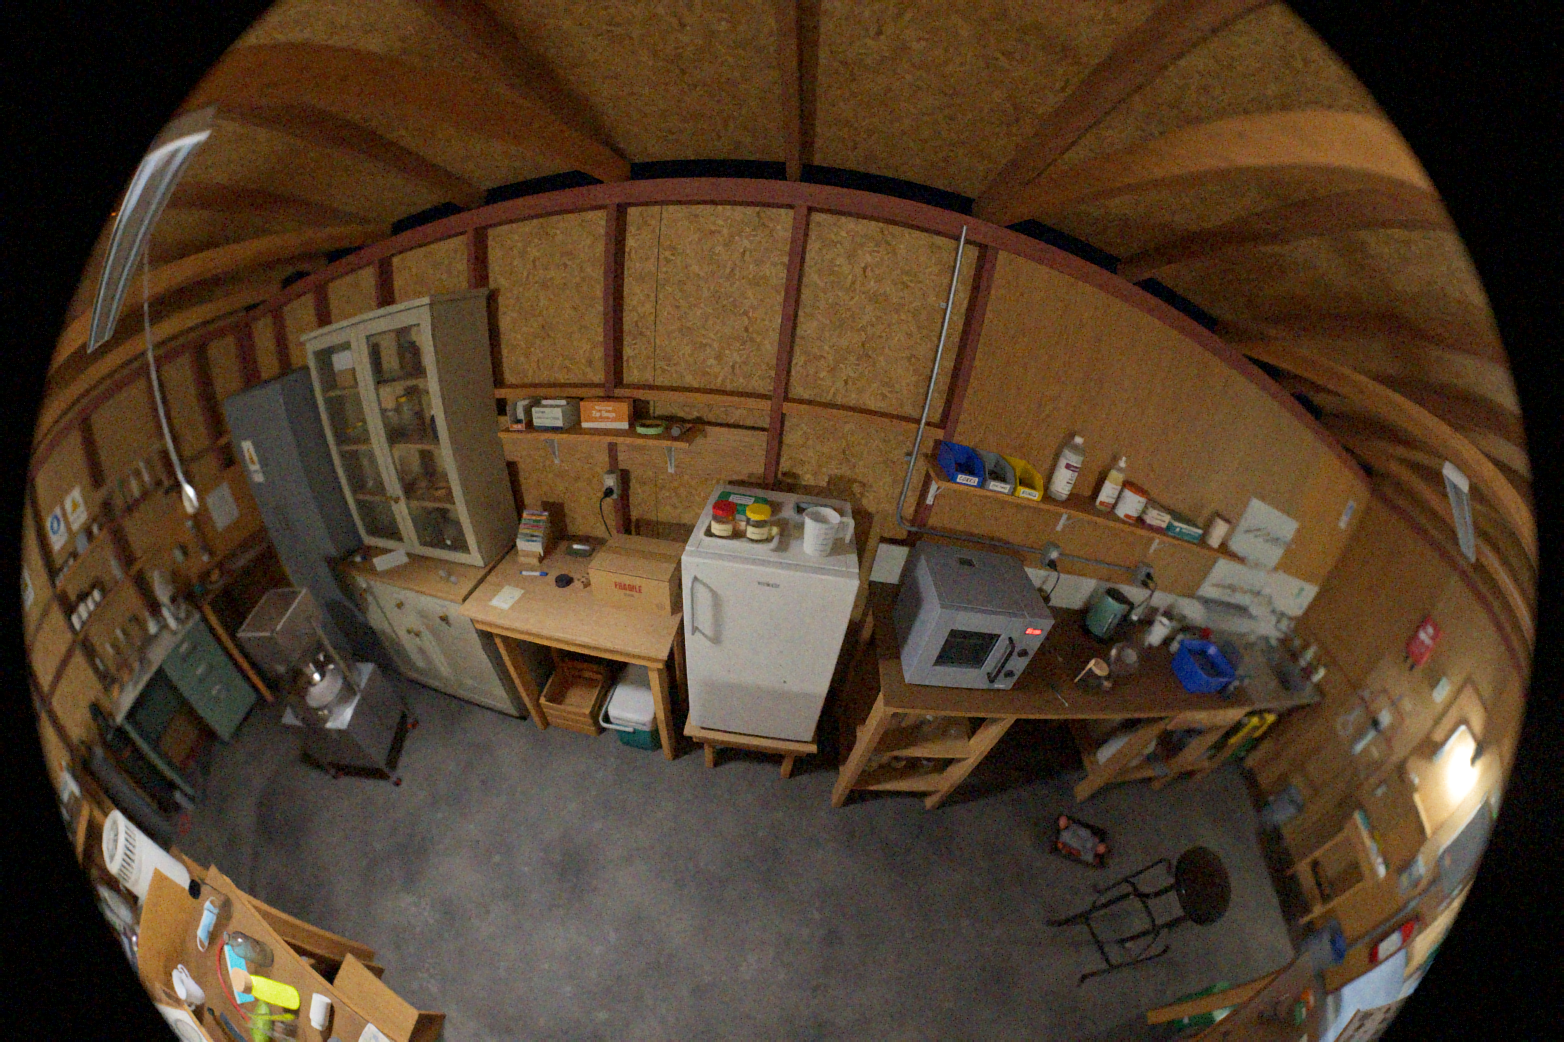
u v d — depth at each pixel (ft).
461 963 2.969
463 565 4.916
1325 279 1.098
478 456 4.435
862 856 5.241
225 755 3.216
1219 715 4.250
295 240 1.785
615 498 5.306
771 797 5.929
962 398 4.198
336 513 4.330
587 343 4.366
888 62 1.515
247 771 3.331
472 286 3.605
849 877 4.970
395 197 2.541
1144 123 1.145
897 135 2.386
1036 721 7.428
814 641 4.070
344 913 2.692
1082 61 0.911
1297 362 2.088
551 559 5.377
